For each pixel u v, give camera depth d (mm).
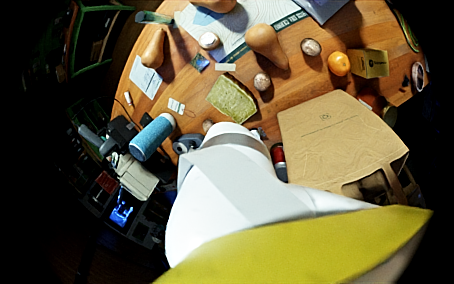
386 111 106
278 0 131
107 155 289
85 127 232
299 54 208
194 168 79
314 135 185
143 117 440
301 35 175
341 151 129
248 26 196
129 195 3825
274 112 323
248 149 86
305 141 190
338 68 161
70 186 1541
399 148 51
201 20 200
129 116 465
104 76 1287
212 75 296
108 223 2623
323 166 137
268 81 251
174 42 247
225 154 75
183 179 88
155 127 341
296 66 229
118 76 1267
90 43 567
